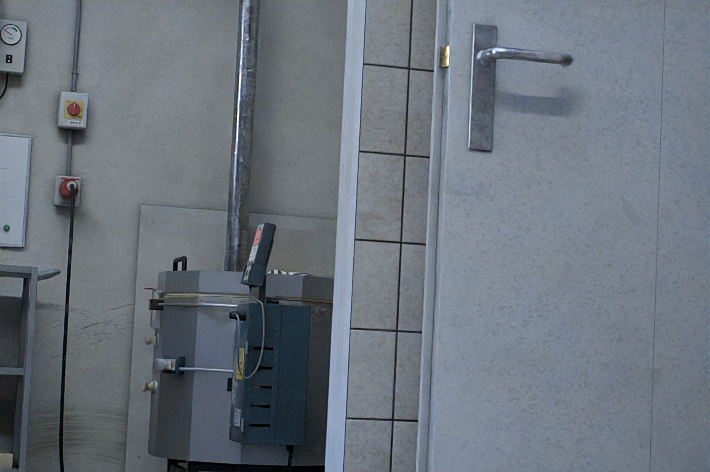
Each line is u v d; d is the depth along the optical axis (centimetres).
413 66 271.0
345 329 267.5
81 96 577.1
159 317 534.5
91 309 580.0
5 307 571.5
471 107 247.5
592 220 251.8
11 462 531.3
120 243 584.6
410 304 268.0
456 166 246.9
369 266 266.4
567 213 250.8
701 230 256.3
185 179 593.0
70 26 584.9
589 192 252.0
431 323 247.0
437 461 242.8
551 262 249.6
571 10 253.4
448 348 244.5
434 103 249.7
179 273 522.4
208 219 591.9
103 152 585.1
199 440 509.7
